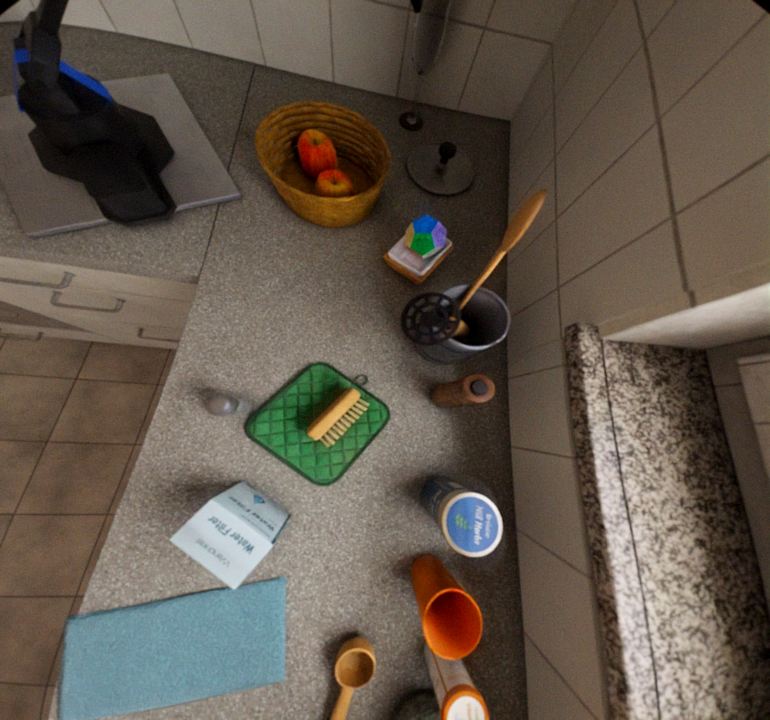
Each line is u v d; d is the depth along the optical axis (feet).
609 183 1.276
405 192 2.073
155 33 2.056
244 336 1.637
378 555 1.442
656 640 0.934
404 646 1.369
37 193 1.654
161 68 2.038
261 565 1.369
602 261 1.234
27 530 3.650
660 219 1.032
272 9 1.889
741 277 0.810
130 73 1.992
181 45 2.109
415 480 1.556
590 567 1.133
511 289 1.917
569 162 1.563
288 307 1.721
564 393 1.323
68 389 4.091
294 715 1.260
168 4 1.903
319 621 1.347
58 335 3.790
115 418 4.068
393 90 2.244
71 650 1.211
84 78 1.491
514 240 1.032
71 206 1.661
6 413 3.931
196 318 1.627
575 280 1.363
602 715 1.027
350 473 1.519
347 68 2.142
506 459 1.658
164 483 1.402
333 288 1.797
